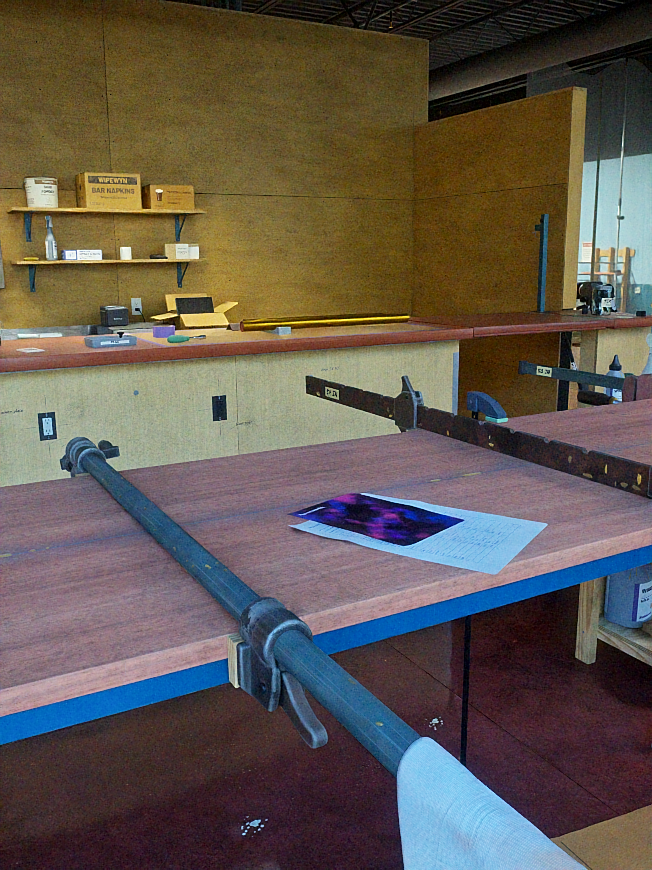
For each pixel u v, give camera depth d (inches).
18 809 82.34
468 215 229.95
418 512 45.15
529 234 209.30
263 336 139.86
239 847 76.91
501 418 69.69
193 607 33.22
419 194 249.37
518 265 214.29
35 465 121.89
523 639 118.76
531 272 210.29
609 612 110.66
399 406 69.37
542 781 86.24
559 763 89.30
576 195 197.35
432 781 20.05
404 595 34.79
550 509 45.64
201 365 132.13
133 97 204.82
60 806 82.84
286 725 97.39
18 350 122.02
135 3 200.66
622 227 422.84
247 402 137.49
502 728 96.34
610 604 110.34
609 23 262.83
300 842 77.54
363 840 77.73
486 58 316.99
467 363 238.13
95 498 48.58
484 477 52.43
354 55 232.98
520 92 476.65
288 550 39.65
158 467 55.73
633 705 100.69
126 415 127.46
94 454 54.16
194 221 218.91
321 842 77.51
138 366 126.94
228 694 104.50
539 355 211.24
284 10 351.54
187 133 213.41
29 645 29.97
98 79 199.81
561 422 69.56
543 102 199.47
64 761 90.44
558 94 194.83
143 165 209.33
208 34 211.14
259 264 230.69
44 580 36.12
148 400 128.79
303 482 51.67
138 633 30.92
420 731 95.85
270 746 93.16
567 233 198.18
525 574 38.27
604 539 40.71
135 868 74.21
